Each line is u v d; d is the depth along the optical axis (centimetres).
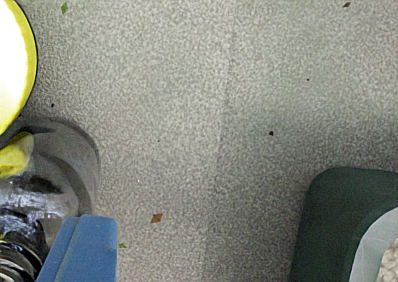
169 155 18.1
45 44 17.2
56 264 7.9
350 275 12.3
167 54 17.2
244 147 18.4
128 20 17.0
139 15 17.0
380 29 17.0
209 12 17.0
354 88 17.5
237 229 19.0
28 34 15.6
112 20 17.0
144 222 18.9
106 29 17.1
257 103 17.9
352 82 17.5
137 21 17.0
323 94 17.6
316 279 15.7
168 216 18.8
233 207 18.8
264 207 18.8
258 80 17.7
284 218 18.9
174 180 18.4
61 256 8.1
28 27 16.3
